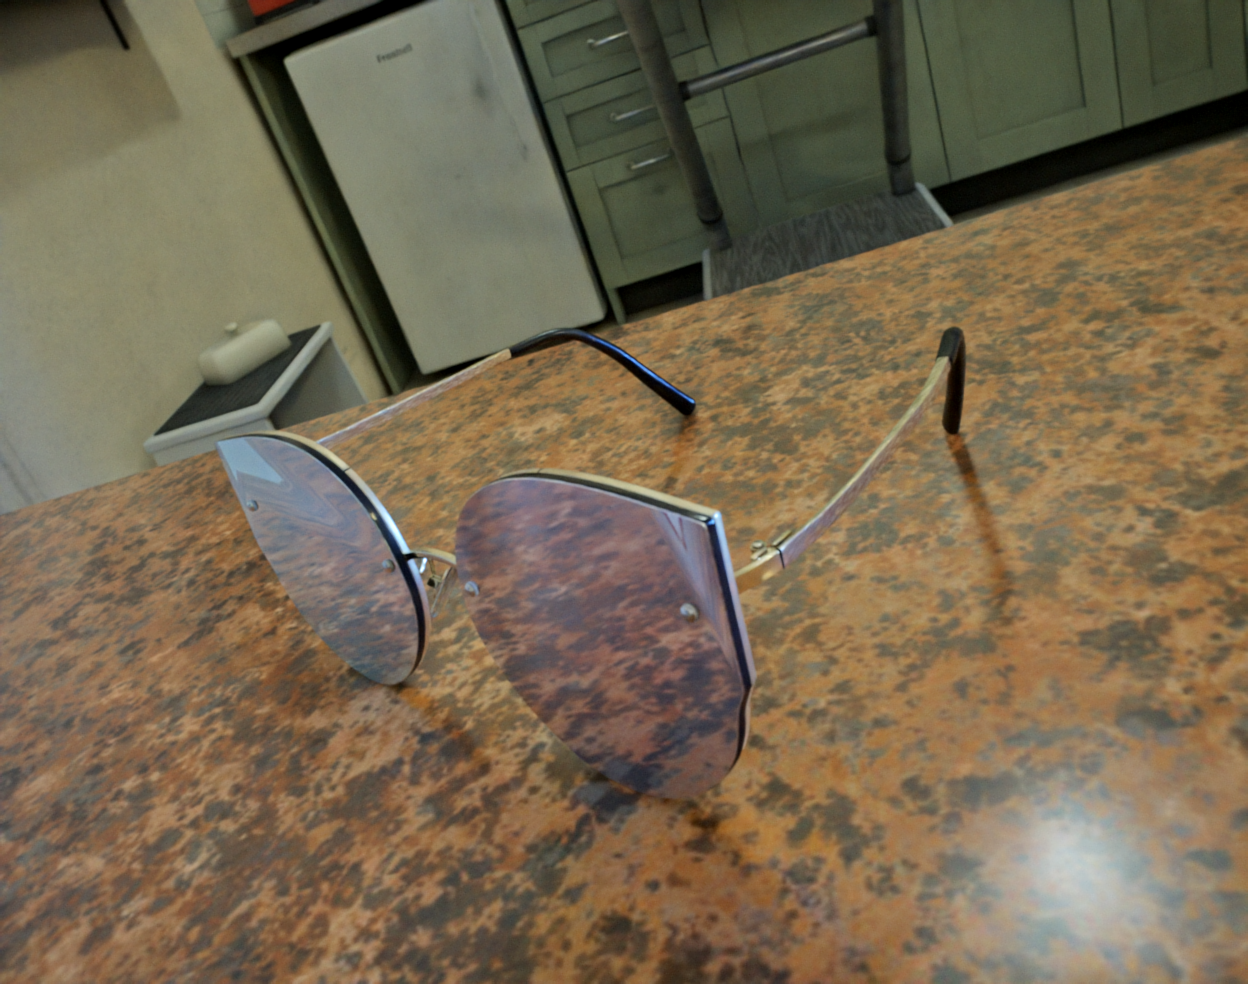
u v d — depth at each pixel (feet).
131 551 1.200
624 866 0.564
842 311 1.106
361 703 0.780
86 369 5.498
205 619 0.987
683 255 8.523
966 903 0.478
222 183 7.409
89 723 0.892
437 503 1.035
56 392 5.236
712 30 7.723
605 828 0.592
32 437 4.998
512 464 1.055
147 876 0.691
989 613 0.637
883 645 0.644
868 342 1.020
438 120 8.066
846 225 7.632
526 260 8.539
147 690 0.907
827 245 7.402
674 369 1.124
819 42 6.471
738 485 0.869
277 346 6.119
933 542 0.715
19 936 0.683
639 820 0.588
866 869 0.511
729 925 0.510
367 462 1.191
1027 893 0.472
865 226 7.476
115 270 5.957
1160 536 0.644
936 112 7.892
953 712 0.579
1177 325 0.852
